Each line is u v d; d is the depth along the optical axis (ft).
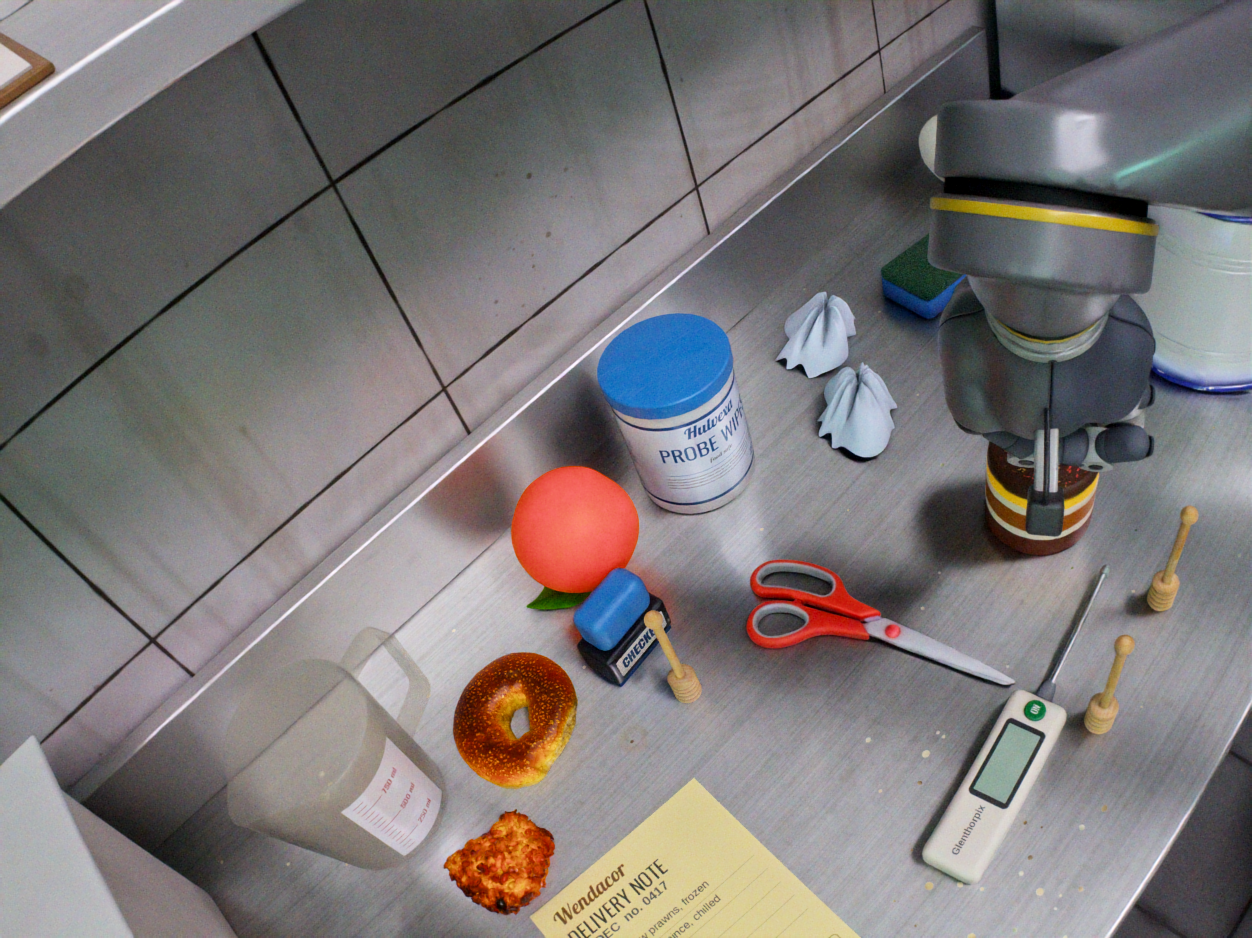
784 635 2.215
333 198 1.997
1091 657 1.974
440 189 2.176
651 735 2.174
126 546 1.989
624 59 2.367
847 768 1.985
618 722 2.221
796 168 2.981
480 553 2.688
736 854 1.917
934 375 2.670
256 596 2.304
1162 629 1.956
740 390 2.844
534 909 1.955
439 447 2.521
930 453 2.490
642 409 2.273
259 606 2.323
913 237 3.105
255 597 2.303
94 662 2.039
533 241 2.437
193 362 1.931
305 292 2.052
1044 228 0.956
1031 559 2.188
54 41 0.933
